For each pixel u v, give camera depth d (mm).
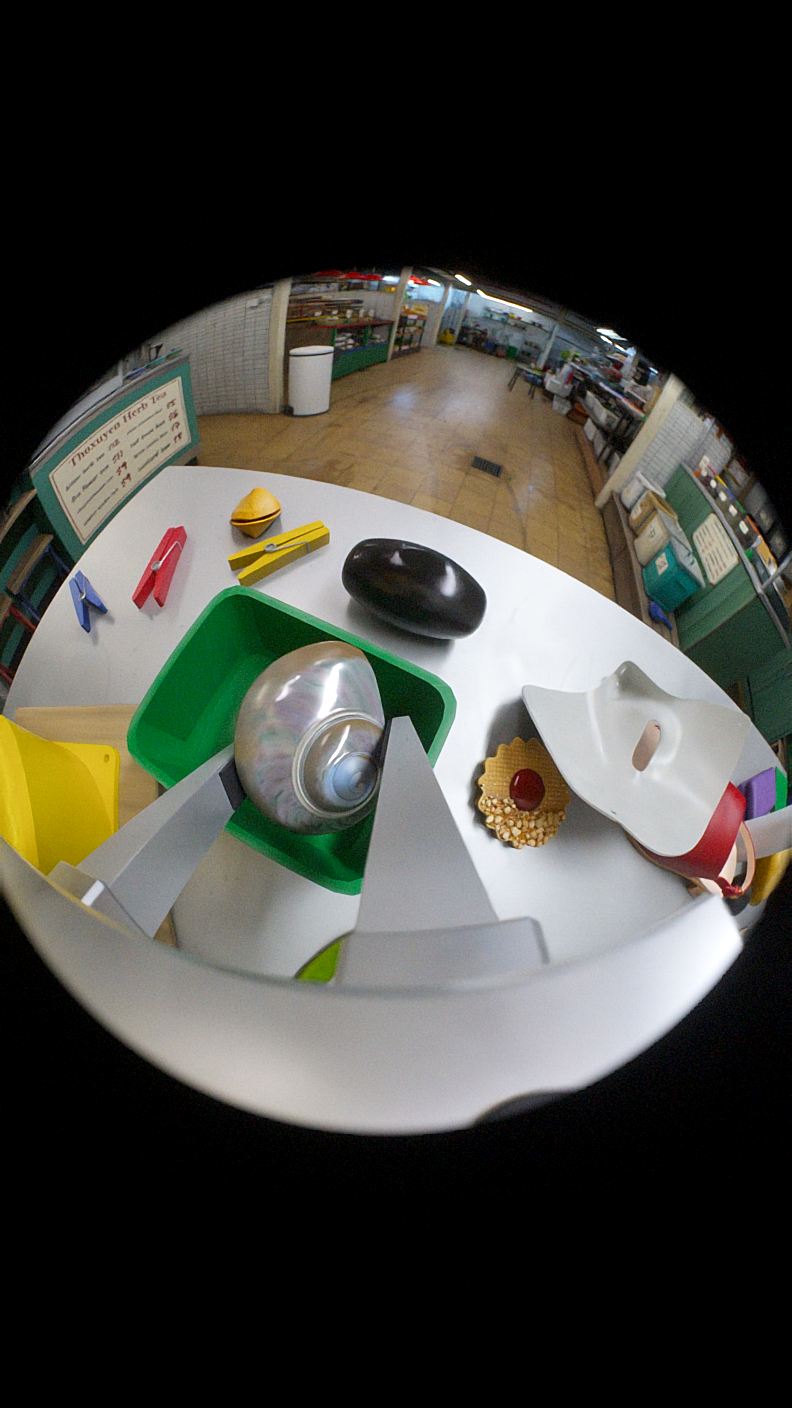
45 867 67
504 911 164
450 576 176
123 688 176
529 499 1674
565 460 2069
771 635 682
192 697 161
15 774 72
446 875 51
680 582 1039
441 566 176
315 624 152
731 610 818
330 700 114
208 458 1505
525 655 223
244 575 201
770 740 1227
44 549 692
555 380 2902
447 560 181
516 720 205
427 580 173
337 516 245
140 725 126
